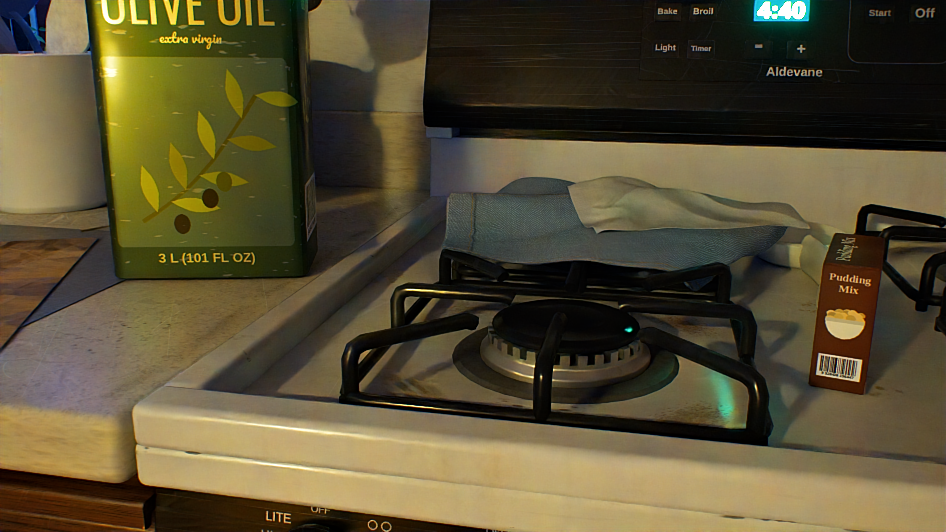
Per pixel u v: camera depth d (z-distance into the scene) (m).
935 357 0.529
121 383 0.452
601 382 0.478
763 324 0.588
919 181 0.836
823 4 0.807
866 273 0.454
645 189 0.716
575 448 0.367
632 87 0.842
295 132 0.619
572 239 0.653
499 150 0.921
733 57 0.822
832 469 0.349
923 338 0.562
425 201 0.916
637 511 0.363
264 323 0.524
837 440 0.419
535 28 0.865
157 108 0.604
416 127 1.006
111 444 0.411
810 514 0.346
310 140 0.677
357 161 1.033
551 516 0.373
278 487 0.400
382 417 0.395
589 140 0.907
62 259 0.693
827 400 0.465
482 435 0.377
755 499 0.350
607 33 0.850
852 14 0.801
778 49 0.814
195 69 0.598
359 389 0.477
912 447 0.412
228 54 0.597
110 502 0.440
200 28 0.591
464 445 0.374
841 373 0.472
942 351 0.539
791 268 0.732
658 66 0.836
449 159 0.935
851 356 0.467
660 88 0.836
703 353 0.423
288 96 0.609
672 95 0.833
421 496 0.384
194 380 0.437
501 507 0.377
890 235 0.709
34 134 0.843
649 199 0.707
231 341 0.493
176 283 0.635
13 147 0.844
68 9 0.831
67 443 0.416
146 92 0.600
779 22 0.815
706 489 0.353
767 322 0.593
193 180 0.619
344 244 0.756
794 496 0.346
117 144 0.608
